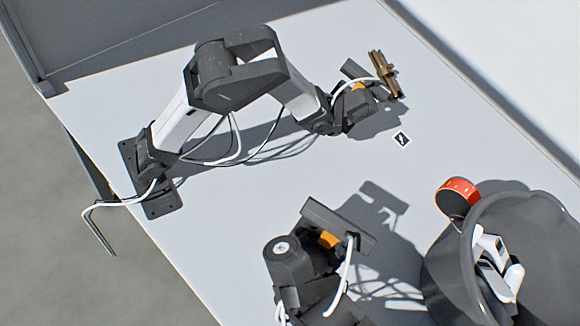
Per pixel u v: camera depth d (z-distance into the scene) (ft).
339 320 1.564
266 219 2.758
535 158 3.798
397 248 2.929
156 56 3.159
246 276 2.537
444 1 3.741
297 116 2.223
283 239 1.758
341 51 3.766
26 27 2.403
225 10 3.607
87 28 2.758
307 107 2.164
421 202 3.186
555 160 3.812
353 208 2.989
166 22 3.325
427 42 4.123
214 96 1.720
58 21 2.538
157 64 3.125
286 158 3.037
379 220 3.001
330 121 2.355
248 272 2.553
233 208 2.731
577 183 3.777
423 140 3.511
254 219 2.734
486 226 2.809
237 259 2.573
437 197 3.139
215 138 2.952
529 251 2.755
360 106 2.378
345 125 2.500
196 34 3.379
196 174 2.775
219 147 2.925
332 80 3.555
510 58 3.586
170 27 3.338
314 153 3.129
